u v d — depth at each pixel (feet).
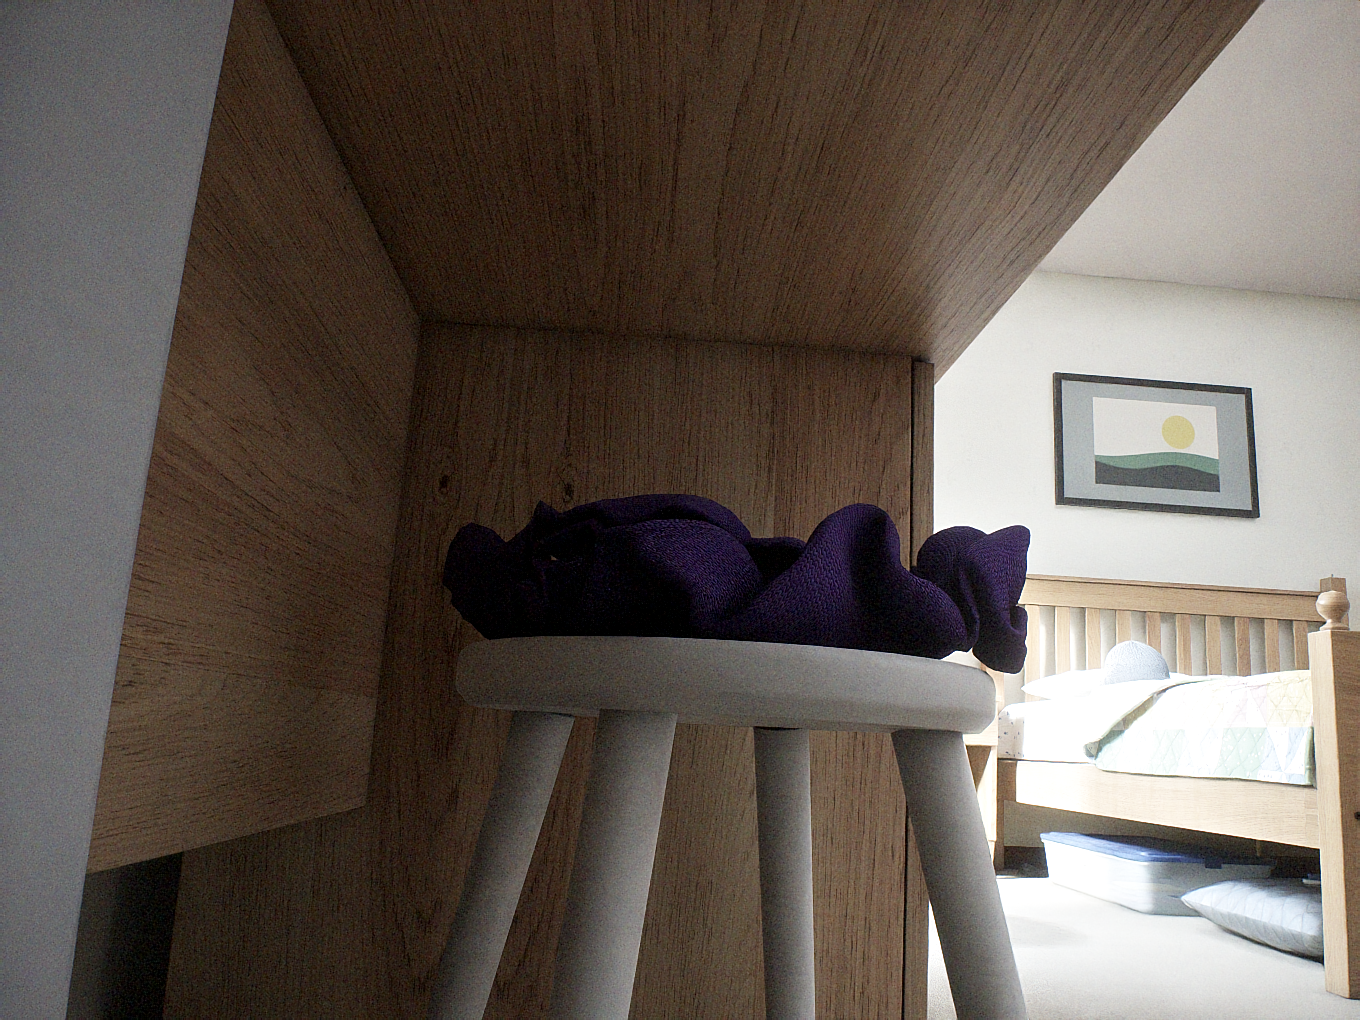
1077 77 1.629
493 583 1.879
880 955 2.507
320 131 1.856
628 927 1.413
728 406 2.776
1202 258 13.921
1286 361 14.526
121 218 0.307
